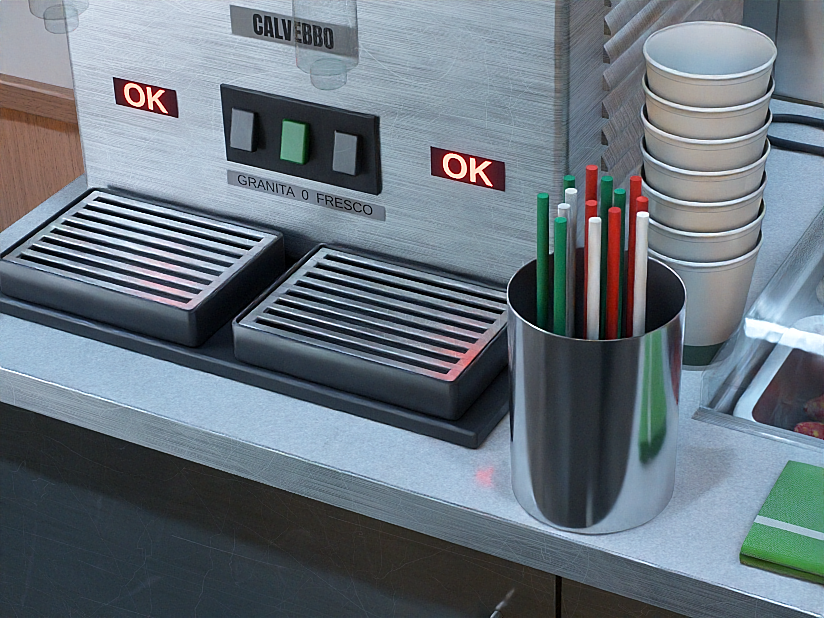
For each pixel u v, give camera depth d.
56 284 1.370
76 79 1.442
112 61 1.416
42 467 1.414
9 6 2.055
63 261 1.385
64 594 1.476
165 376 1.334
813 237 1.463
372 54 1.300
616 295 1.119
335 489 1.247
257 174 1.401
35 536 1.458
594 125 1.301
